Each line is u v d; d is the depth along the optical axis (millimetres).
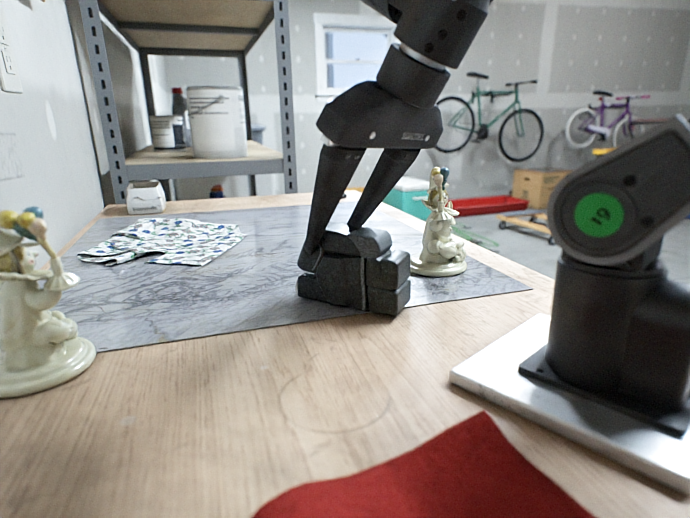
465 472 240
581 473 256
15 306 342
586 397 302
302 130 5281
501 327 430
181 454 275
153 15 1473
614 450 262
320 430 293
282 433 291
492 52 5704
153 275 585
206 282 557
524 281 547
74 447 283
